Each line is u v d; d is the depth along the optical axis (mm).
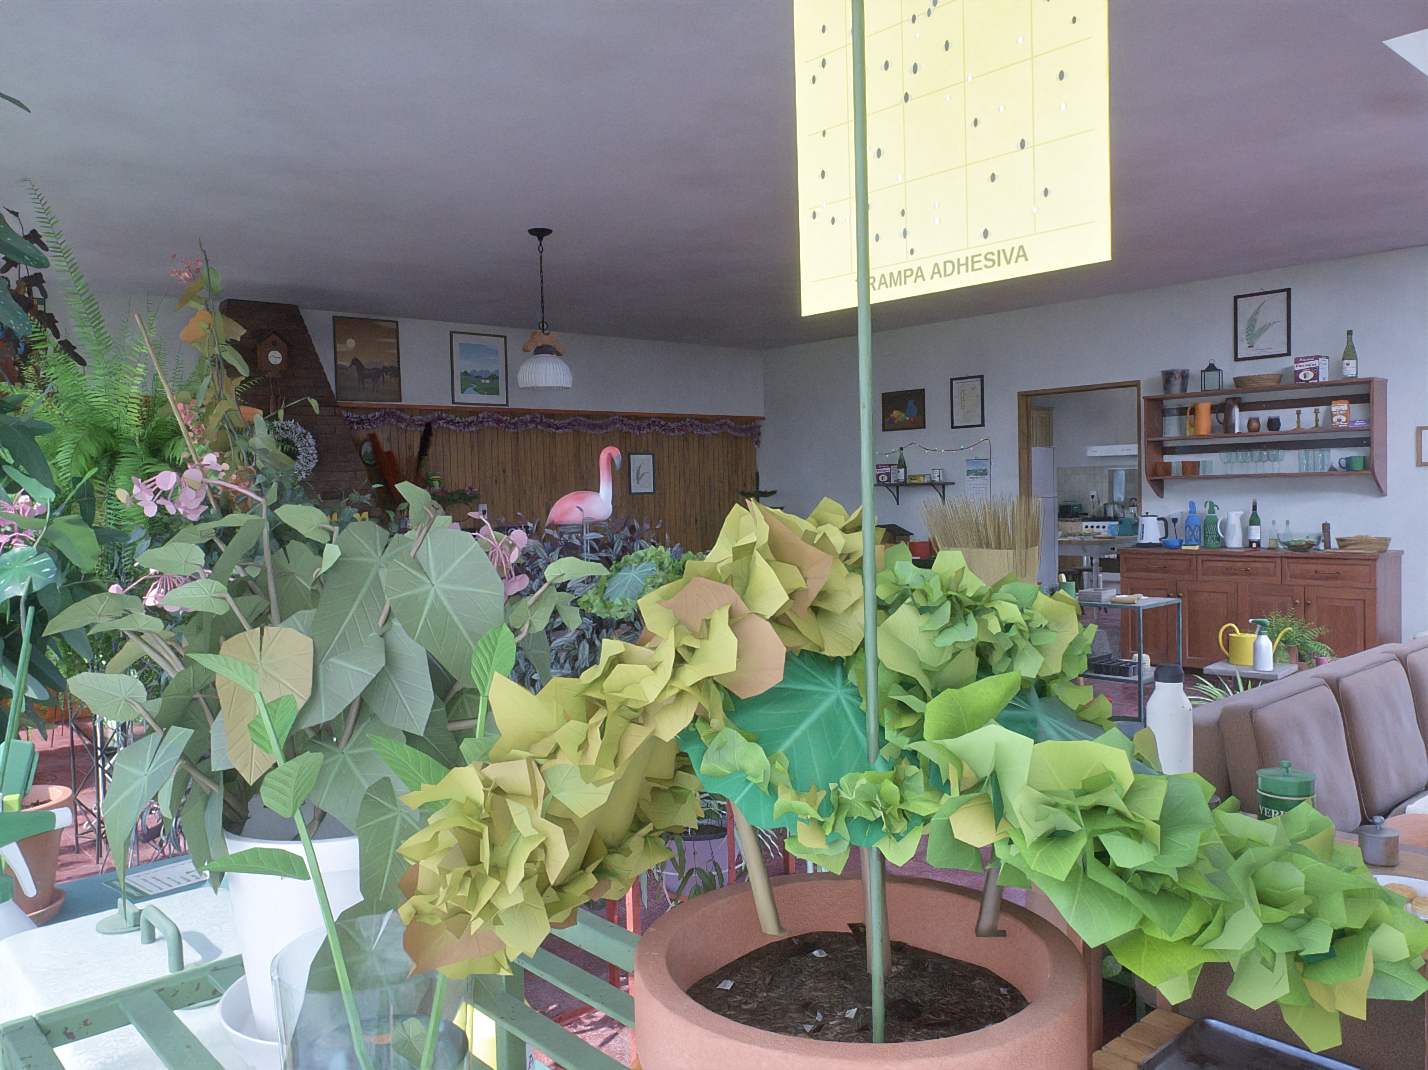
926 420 9371
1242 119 4178
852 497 10025
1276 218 5808
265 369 7298
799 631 295
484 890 286
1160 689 2241
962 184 289
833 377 10130
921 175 299
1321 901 265
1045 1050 273
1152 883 248
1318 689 2729
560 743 266
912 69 299
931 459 9351
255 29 3152
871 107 310
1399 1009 2109
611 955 646
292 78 3525
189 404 3145
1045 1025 274
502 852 285
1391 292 6732
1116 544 10557
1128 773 245
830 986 332
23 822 944
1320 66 3655
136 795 478
